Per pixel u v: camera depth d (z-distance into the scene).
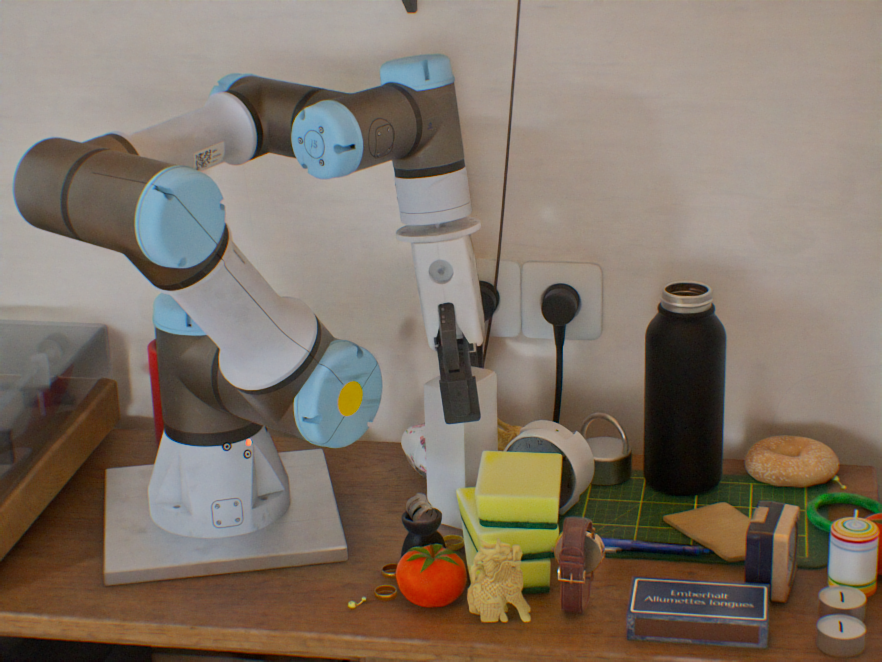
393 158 1.528
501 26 1.718
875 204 1.718
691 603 1.469
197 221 1.348
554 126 1.744
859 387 1.786
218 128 1.508
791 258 1.751
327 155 1.473
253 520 1.622
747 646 1.449
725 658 1.435
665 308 1.651
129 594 1.555
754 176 1.729
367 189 1.799
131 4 1.773
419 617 1.506
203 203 1.349
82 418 1.757
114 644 1.798
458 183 1.567
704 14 1.682
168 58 1.786
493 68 1.734
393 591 1.546
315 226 1.823
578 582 1.479
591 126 1.738
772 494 1.697
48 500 1.679
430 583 1.497
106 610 1.530
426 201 1.561
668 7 1.686
